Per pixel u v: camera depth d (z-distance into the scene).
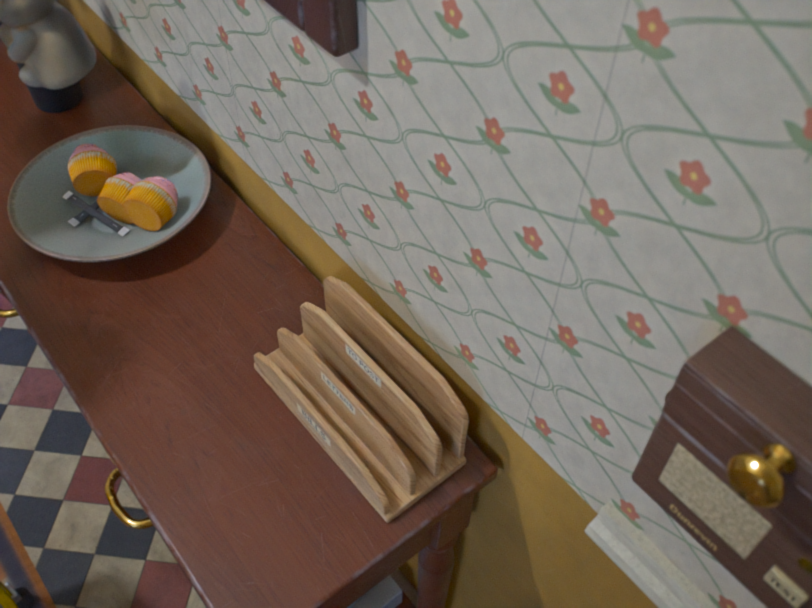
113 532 1.700
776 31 0.403
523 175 0.624
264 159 1.039
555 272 0.652
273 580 0.811
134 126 1.169
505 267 0.708
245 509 0.858
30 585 1.623
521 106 0.586
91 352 0.981
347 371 0.923
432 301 0.853
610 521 0.752
